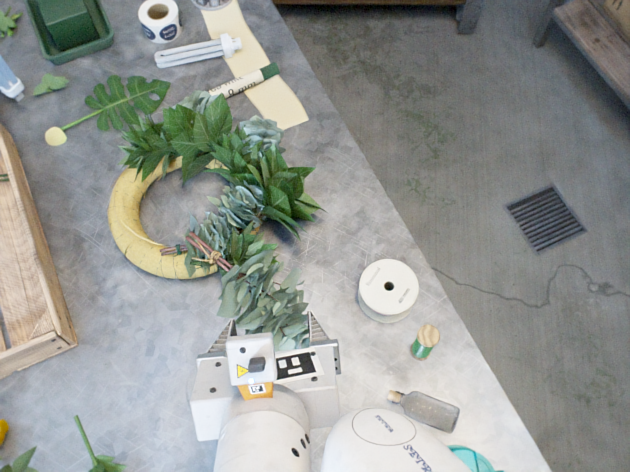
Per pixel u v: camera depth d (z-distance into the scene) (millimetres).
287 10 2445
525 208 2071
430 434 421
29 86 1183
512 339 1873
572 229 2035
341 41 2373
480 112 2222
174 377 944
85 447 904
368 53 2346
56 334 906
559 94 2248
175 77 1185
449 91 2264
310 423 554
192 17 1247
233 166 1008
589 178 2100
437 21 2405
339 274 1009
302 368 571
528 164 2128
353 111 2236
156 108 1147
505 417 909
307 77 1178
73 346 960
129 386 939
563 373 1827
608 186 2086
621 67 2032
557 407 1787
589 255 1982
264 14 1247
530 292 1934
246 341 488
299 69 1186
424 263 1014
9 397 936
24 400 934
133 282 1010
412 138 2182
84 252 1034
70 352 963
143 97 1157
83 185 1089
